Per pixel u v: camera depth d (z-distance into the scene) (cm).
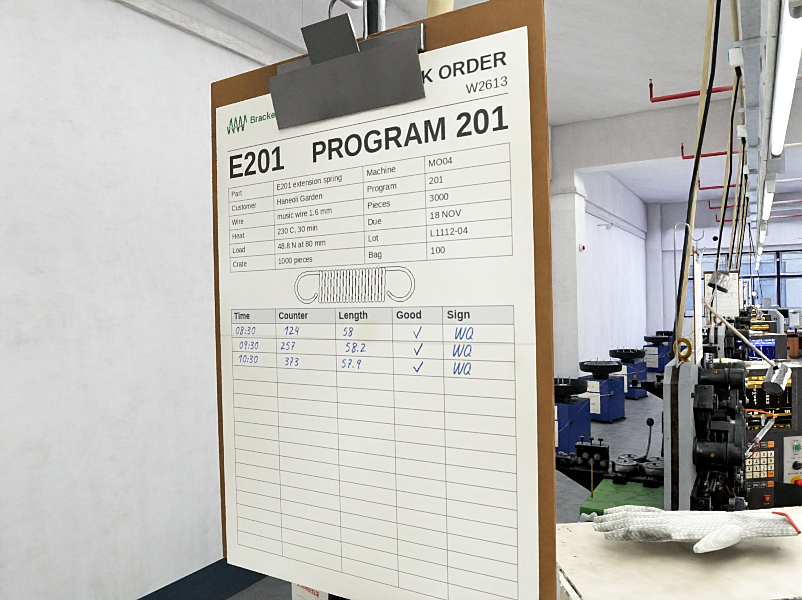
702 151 831.8
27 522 263.8
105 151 300.7
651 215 1763.0
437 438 30.4
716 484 183.5
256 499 37.0
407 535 31.4
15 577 258.1
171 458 332.6
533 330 27.7
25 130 266.1
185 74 344.4
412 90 30.4
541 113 27.4
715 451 166.3
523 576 28.1
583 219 969.5
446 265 29.9
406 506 31.4
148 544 318.1
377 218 32.0
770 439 241.2
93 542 291.0
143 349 318.7
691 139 838.7
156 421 324.7
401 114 31.1
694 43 629.3
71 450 282.9
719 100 818.8
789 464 241.7
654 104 837.1
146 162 321.7
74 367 285.2
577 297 928.2
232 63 376.2
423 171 30.5
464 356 29.5
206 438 354.4
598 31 599.8
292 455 35.4
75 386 285.5
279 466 35.9
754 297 1394.7
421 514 30.9
